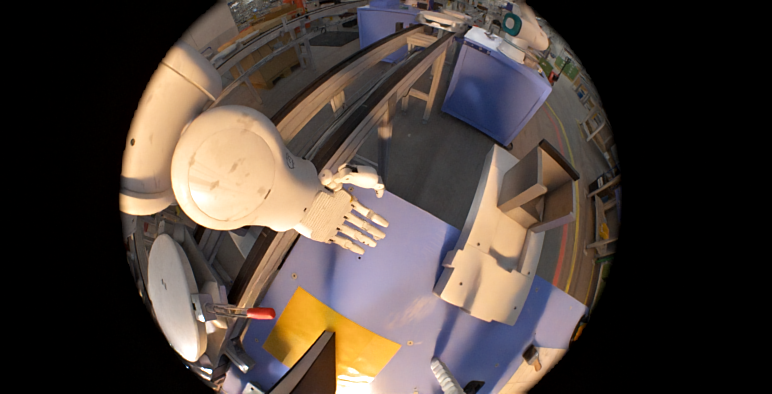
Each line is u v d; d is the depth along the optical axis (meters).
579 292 0.773
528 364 0.203
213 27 1.640
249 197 0.088
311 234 0.198
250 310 0.180
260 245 0.330
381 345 0.315
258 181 0.090
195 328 0.140
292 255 0.399
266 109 1.777
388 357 0.301
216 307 0.178
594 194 1.016
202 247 0.350
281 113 0.466
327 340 0.281
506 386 0.188
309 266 0.390
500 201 0.350
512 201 0.304
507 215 0.368
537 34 0.375
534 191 0.238
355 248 0.276
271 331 0.324
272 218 0.113
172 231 0.242
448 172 1.366
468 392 0.198
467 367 0.264
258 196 0.093
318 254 0.399
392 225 0.418
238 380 0.227
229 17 1.798
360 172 0.193
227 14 1.642
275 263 0.390
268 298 0.359
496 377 0.223
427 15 0.696
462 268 0.318
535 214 0.305
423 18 0.740
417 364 0.288
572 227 1.085
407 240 0.404
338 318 0.343
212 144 0.059
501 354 0.260
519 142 1.477
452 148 1.447
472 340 0.297
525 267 0.300
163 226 0.215
